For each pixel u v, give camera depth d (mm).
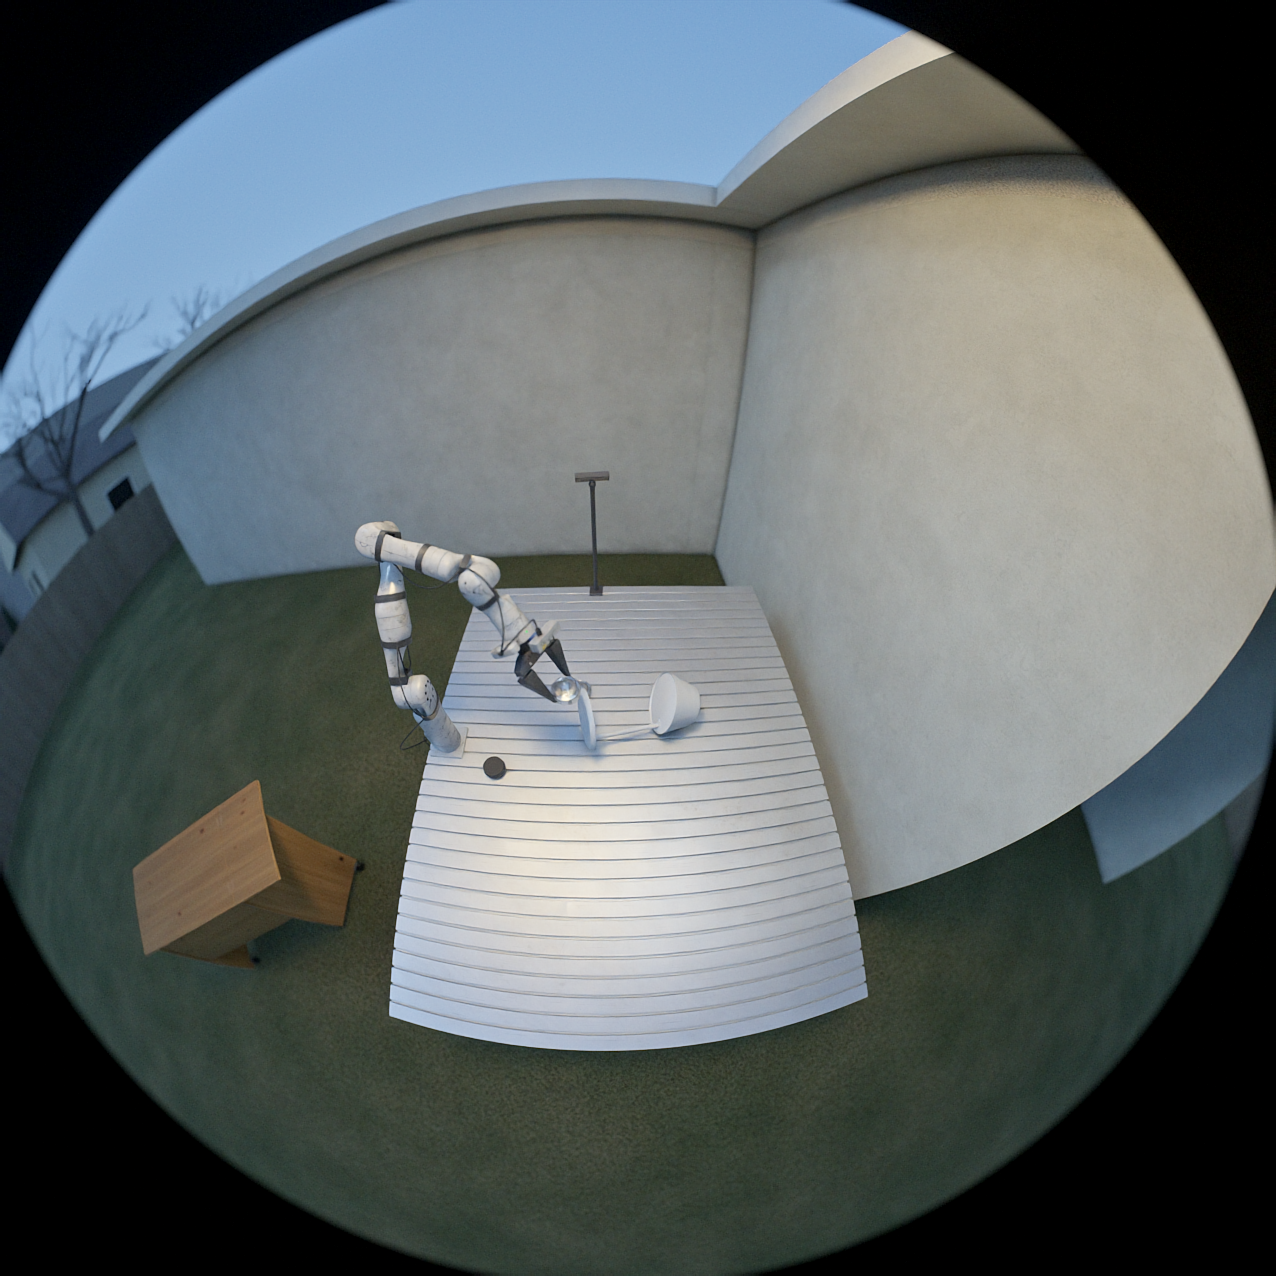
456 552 3066
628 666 1385
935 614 806
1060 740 371
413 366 1918
